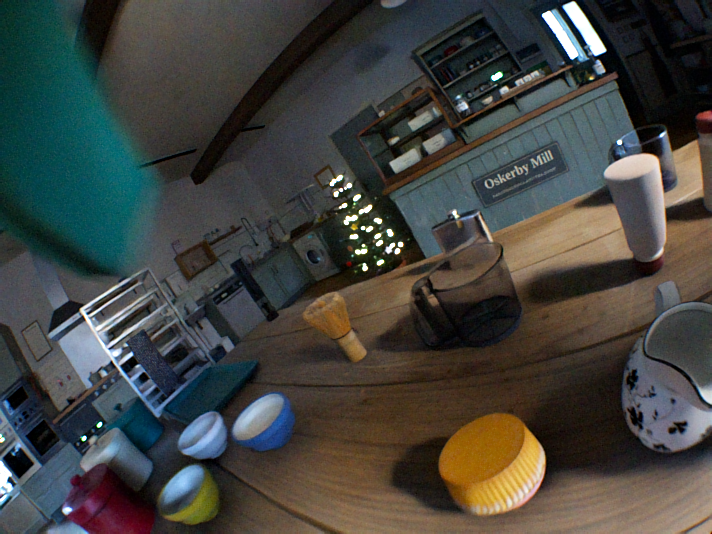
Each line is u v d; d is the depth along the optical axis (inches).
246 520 6.91
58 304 82.59
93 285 107.68
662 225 5.62
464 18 95.65
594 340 6.76
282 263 186.65
